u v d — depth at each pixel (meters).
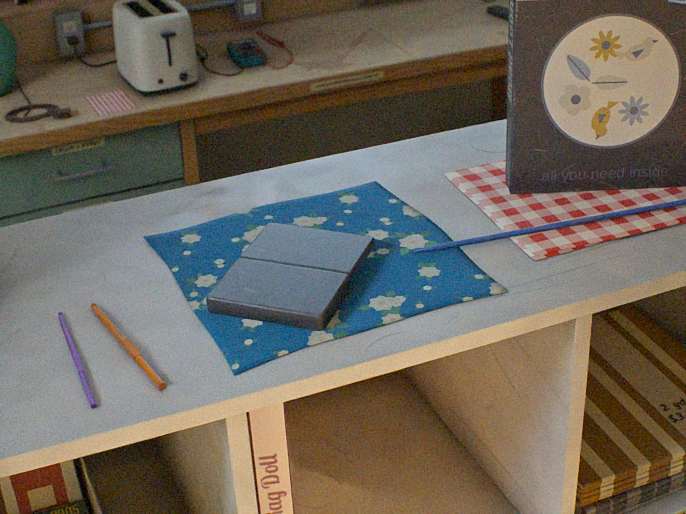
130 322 0.971
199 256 1.066
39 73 2.946
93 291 1.021
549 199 1.137
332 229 1.103
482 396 1.213
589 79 1.087
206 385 0.883
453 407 1.297
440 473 1.255
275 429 0.986
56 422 0.847
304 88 2.790
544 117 1.106
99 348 0.936
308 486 1.246
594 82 1.088
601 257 1.032
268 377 0.889
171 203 1.175
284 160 3.638
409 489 1.234
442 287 0.995
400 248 1.062
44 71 2.958
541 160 1.129
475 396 1.231
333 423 1.346
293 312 0.942
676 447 1.177
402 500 1.218
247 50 2.904
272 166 3.630
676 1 1.048
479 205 1.134
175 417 0.853
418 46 2.975
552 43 1.068
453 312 0.961
